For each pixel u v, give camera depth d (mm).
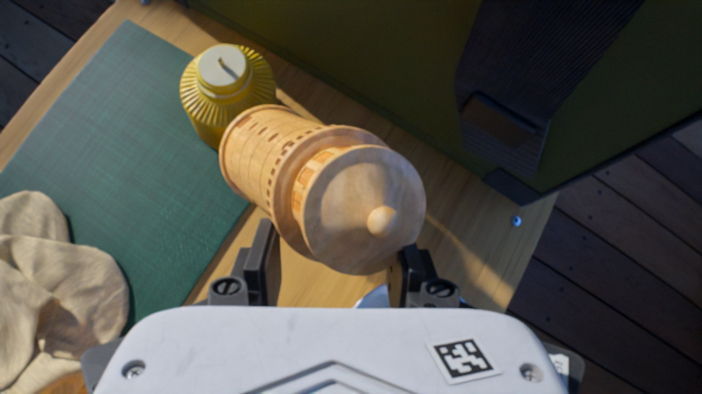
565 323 931
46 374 299
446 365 85
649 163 1074
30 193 349
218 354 87
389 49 308
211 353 87
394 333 94
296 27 347
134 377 82
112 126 376
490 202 397
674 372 924
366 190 138
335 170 139
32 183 354
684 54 175
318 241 142
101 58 393
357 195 137
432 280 138
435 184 396
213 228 362
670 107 205
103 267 340
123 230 353
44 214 342
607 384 901
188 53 404
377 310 102
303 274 362
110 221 354
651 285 979
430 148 405
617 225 1011
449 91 312
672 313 965
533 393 79
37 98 377
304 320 98
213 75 307
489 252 384
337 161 139
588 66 186
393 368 84
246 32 400
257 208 373
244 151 230
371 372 83
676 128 212
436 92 322
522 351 90
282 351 88
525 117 246
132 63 395
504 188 385
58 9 1008
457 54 273
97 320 327
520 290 941
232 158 255
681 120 207
